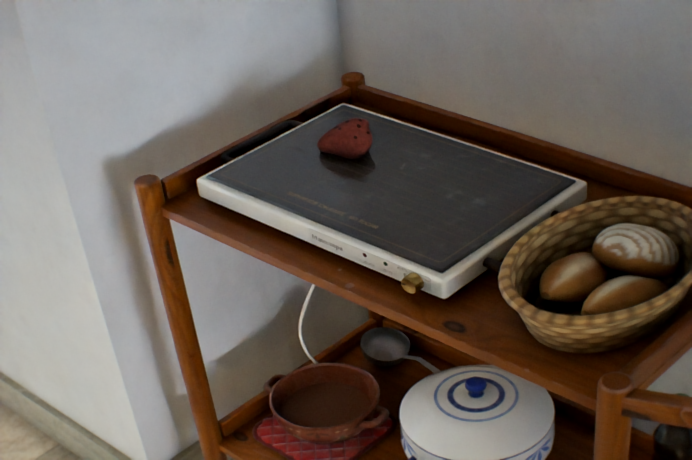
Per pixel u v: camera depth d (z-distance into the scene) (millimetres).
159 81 1823
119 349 1978
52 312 2066
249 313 2185
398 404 2087
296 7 1975
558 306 1441
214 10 1848
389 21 1976
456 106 1976
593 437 1974
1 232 2034
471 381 1840
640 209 1500
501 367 1386
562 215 1481
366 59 2065
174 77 1842
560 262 1428
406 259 1489
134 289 1952
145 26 1763
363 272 1550
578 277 1406
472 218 1550
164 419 2125
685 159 1711
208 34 1858
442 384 1884
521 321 1435
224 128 1962
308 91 2074
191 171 1755
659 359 1329
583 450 1950
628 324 1329
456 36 1891
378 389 2006
